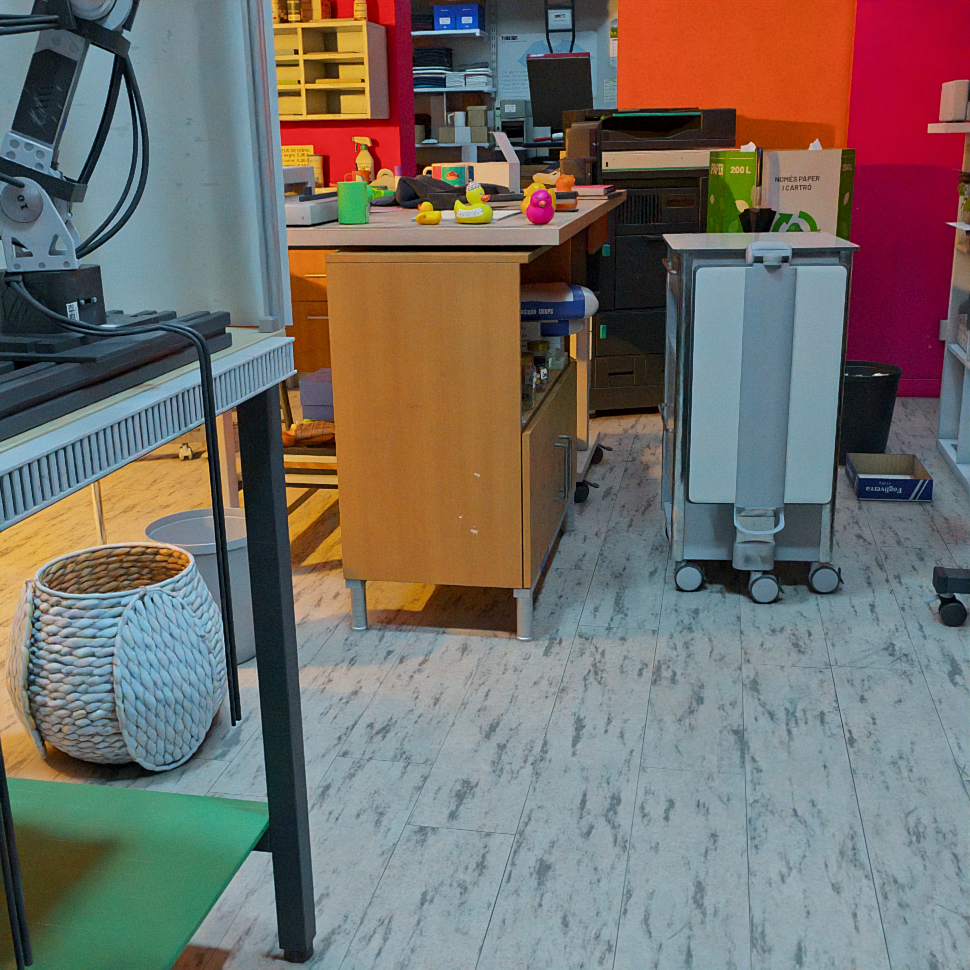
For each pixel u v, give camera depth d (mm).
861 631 2797
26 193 1086
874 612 2906
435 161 8357
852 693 2491
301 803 1650
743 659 2660
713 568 3218
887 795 2109
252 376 1321
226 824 1637
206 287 1521
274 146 1453
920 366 5188
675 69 5304
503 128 7893
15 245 1163
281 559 1537
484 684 2562
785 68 5117
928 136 4921
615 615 2916
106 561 2405
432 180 3524
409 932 1769
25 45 1487
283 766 1617
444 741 2324
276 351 1387
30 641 2178
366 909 1824
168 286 1543
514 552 2692
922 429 4659
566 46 7971
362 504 2730
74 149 1499
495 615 2930
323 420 3414
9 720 2447
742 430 2807
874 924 1769
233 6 1411
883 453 4191
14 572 3292
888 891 1845
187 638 2178
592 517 3667
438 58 7881
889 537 3437
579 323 3235
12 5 1476
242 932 1778
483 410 2610
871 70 4892
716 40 5201
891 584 3082
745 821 2037
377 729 2377
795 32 5062
